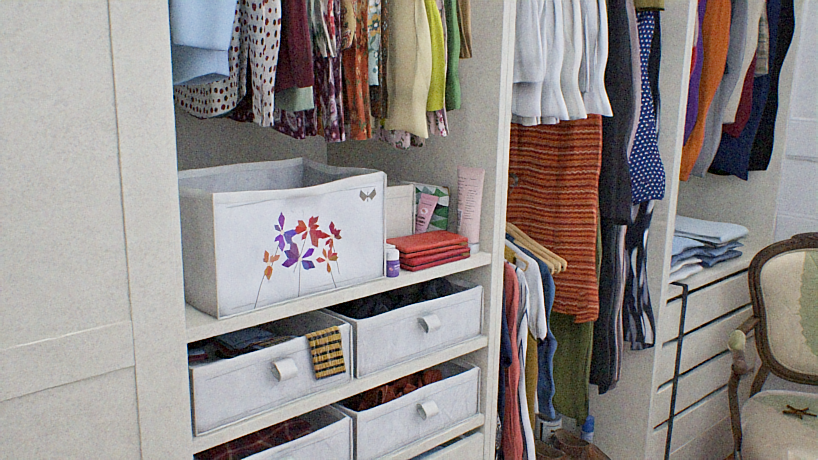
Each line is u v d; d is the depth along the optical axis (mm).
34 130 948
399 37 1390
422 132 1394
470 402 1695
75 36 961
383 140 1578
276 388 1324
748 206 2715
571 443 2409
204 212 1192
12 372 979
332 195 1327
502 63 1541
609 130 1955
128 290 1071
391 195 1563
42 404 1018
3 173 933
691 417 2490
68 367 1027
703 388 2513
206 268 1219
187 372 1177
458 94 1452
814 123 2560
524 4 1570
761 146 2586
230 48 1275
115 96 1005
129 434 1113
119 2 985
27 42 924
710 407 2581
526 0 1564
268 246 1257
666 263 2175
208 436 1230
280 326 1581
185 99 1429
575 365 2097
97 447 1082
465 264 1584
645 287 2156
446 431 1646
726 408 2678
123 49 999
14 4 907
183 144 1738
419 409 1580
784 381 2770
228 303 1215
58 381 1022
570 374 2122
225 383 1245
